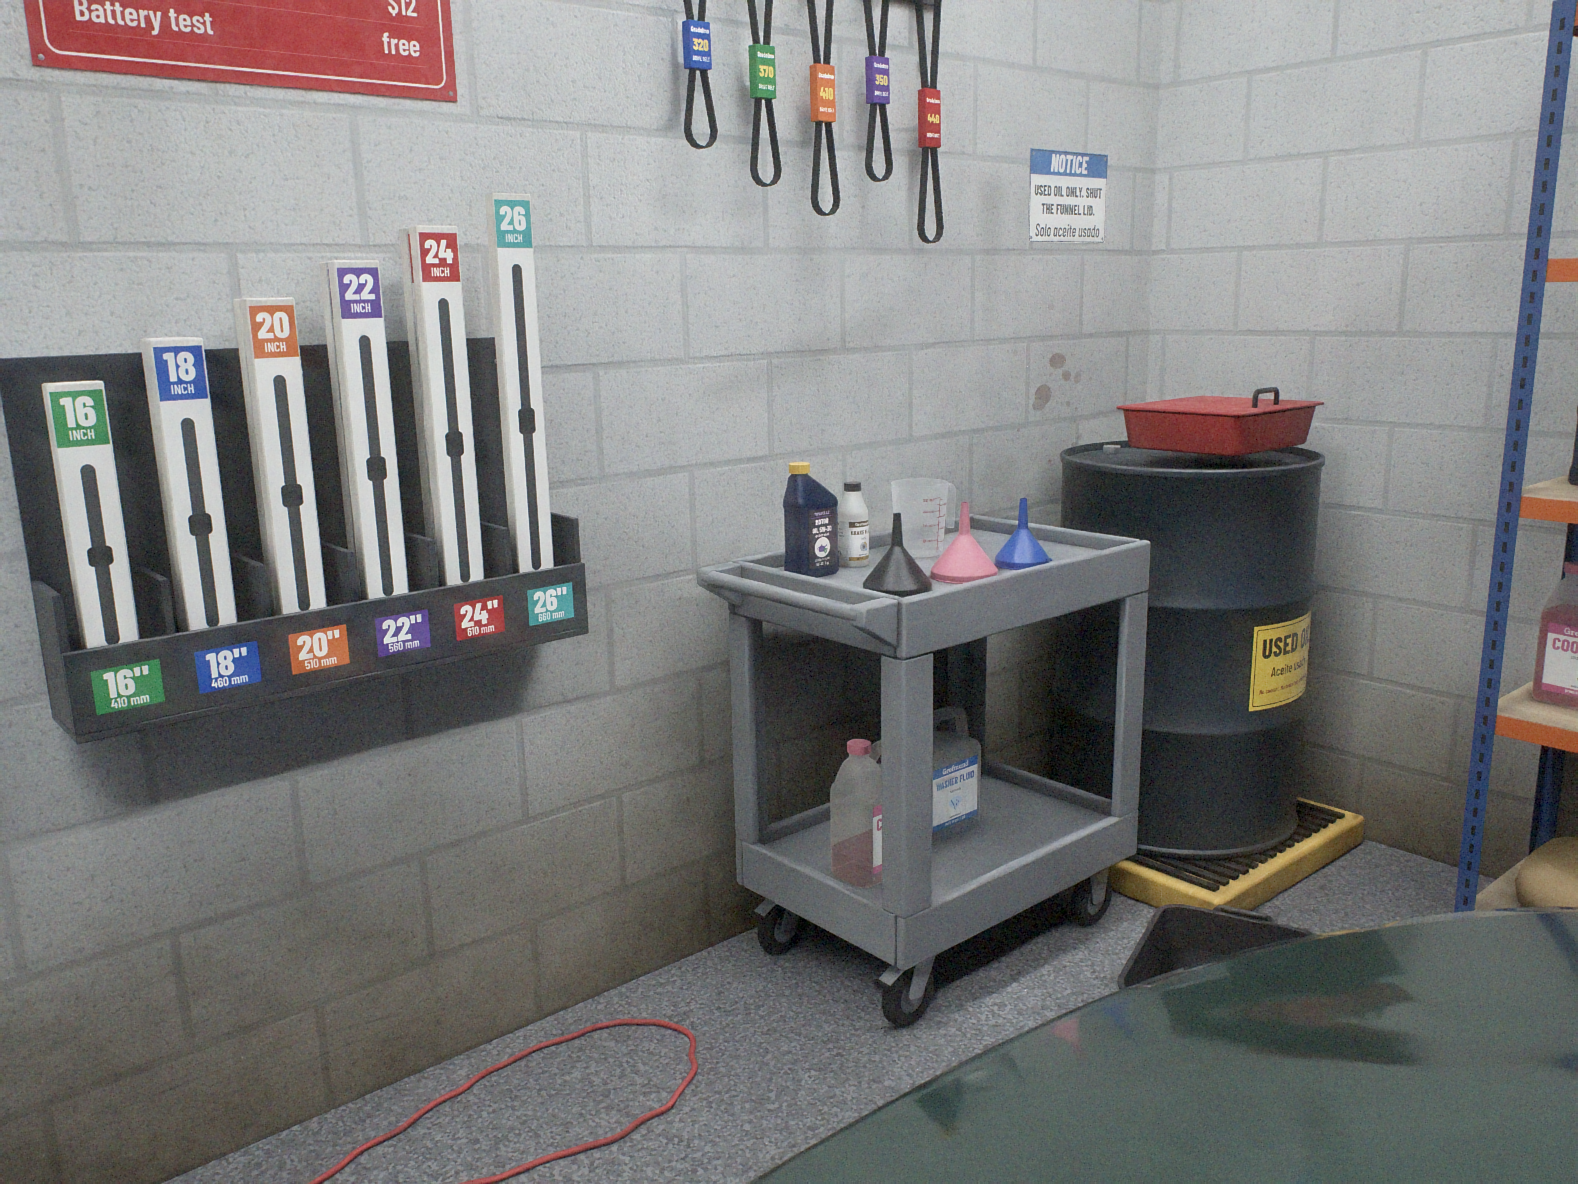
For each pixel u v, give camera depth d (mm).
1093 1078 867
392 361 2011
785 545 2418
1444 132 2722
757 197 2442
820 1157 837
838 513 2497
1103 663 2846
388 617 1928
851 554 2494
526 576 2073
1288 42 2944
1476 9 2637
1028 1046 954
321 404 1948
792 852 2576
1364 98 2836
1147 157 3225
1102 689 2860
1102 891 2712
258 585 1809
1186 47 3137
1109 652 2828
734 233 2420
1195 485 2654
